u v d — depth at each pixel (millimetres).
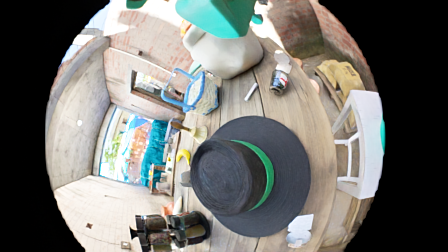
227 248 180
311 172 126
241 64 281
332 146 99
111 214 592
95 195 668
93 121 1254
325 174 99
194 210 343
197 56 307
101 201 674
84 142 917
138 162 8330
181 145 584
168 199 2261
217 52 253
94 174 1360
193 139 492
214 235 234
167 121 3668
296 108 180
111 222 447
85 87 507
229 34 62
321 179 103
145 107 2674
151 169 2536
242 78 350
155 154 2993
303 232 73
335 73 277
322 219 61
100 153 1713
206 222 266
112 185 1572
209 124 426
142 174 2593
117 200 1071
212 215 274
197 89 482
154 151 2970
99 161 1632
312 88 146
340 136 426
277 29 555
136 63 1134
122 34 427
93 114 1172
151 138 3024
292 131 181
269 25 545
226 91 403
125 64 1051
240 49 234
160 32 706
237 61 272
